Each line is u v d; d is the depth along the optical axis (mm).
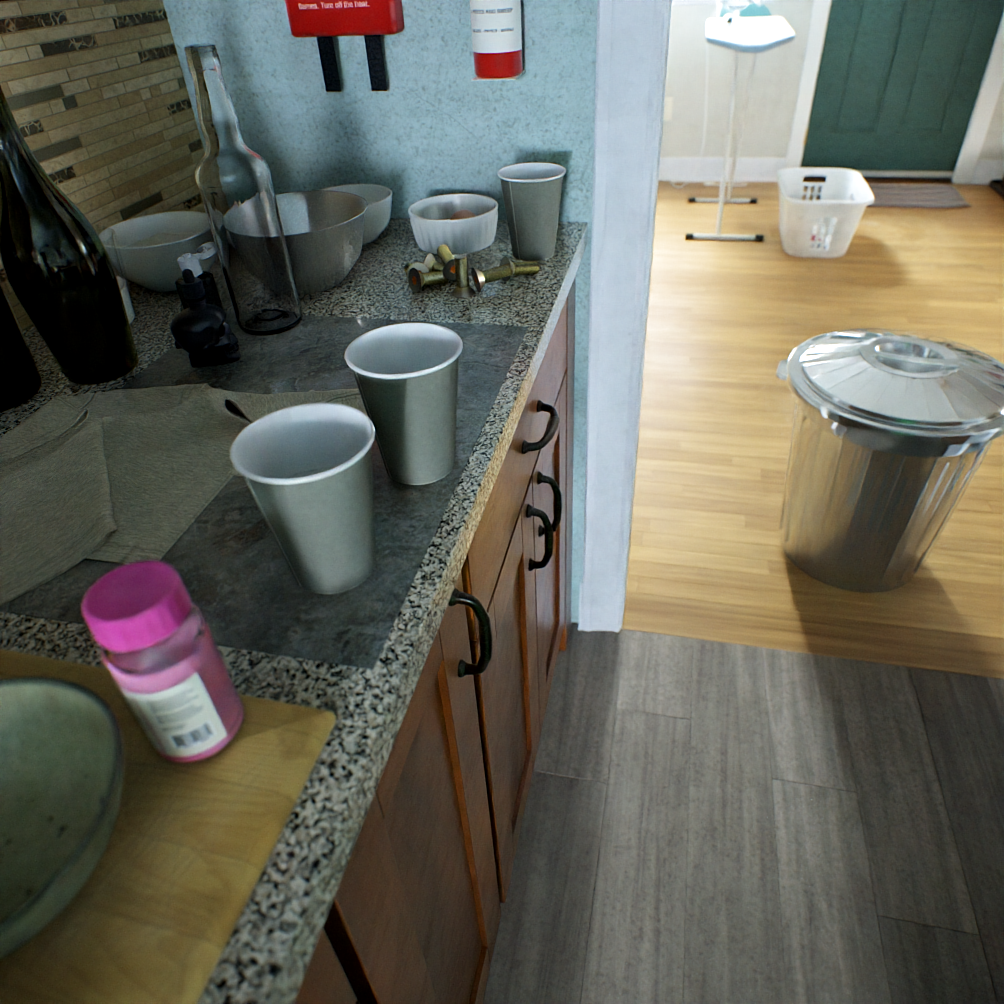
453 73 1035
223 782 375
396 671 447
